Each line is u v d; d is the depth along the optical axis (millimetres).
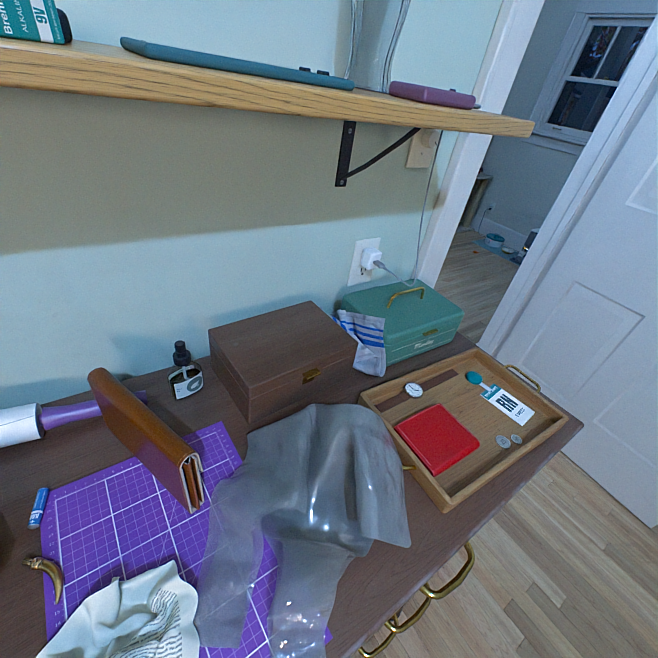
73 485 412
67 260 435
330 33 459
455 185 772
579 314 1451
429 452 502
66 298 460
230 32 397
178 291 548
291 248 629
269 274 635
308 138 526
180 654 298
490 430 577
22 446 442
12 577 339
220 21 386
